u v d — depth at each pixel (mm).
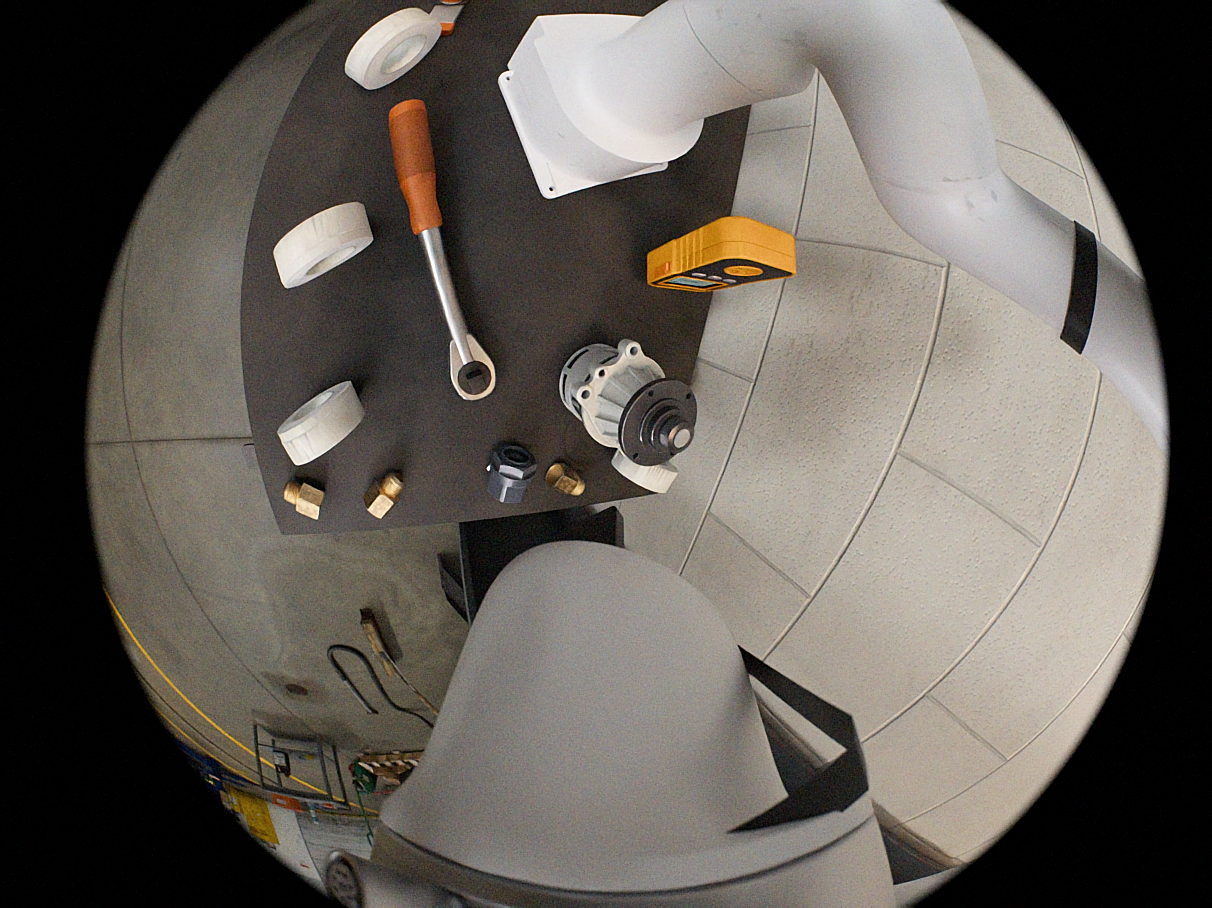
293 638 1017
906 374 254
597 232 255
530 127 165
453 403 257
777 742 302
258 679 851
